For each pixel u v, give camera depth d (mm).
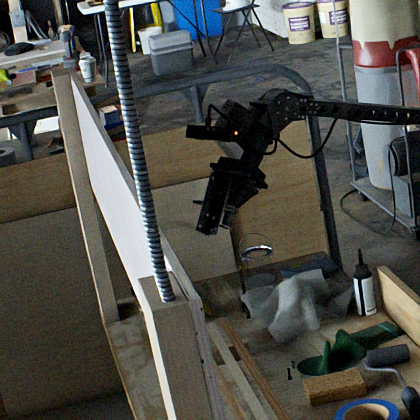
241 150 2017
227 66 9155
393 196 4786
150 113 7805
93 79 5330
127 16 10657
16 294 2911
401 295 2134
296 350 2135
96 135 1723
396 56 4439
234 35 10671
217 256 3105
